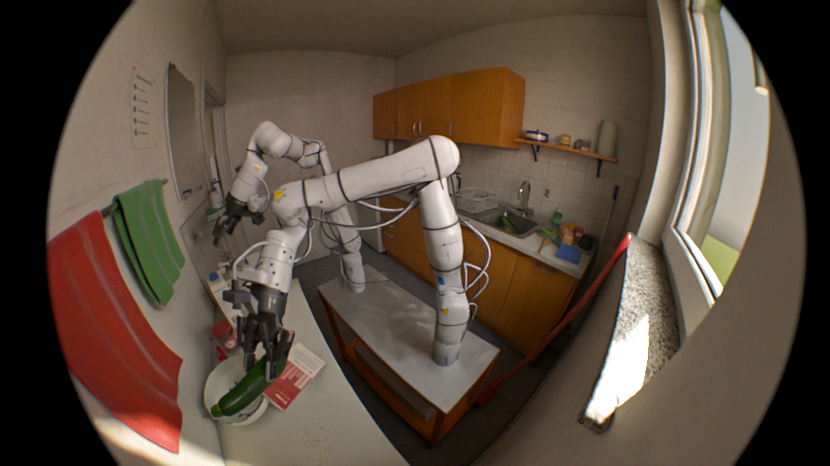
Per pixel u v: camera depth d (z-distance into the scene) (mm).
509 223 1680
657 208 457
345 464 290
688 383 52
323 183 376
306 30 1203
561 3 706
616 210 1137
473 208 1750
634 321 232
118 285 104
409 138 2111
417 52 2010
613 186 1111
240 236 1900
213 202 775
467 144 1976
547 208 1565
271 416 347
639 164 924
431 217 496
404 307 1006
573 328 1601
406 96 1945
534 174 1565
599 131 1069
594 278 1382
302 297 760
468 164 2046
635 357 178
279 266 331
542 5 803
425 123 1873
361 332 854
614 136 918
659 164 413
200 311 486
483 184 1985
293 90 1778
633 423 84
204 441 182
